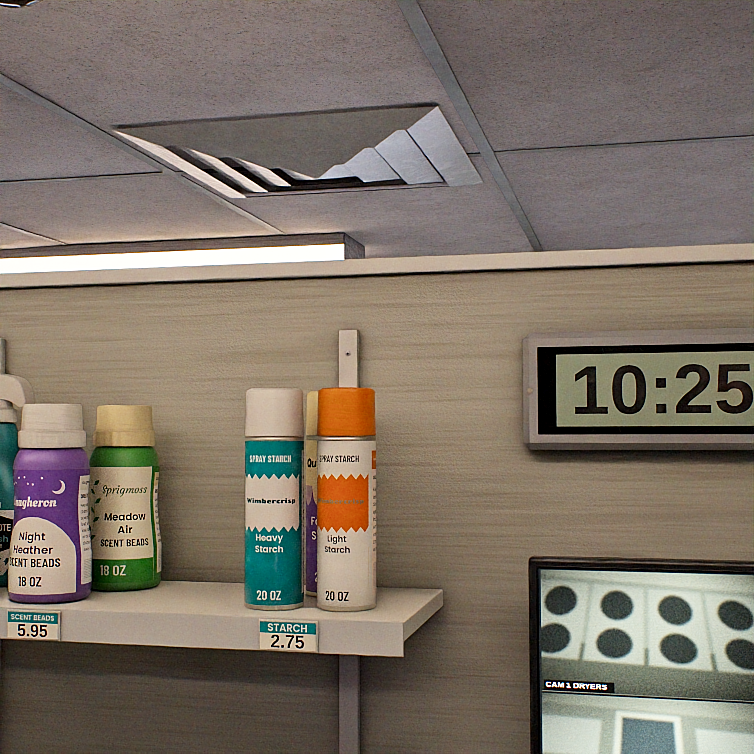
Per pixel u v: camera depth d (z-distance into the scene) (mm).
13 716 1477
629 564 1214
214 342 1437
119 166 2064
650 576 1205
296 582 1192
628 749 1202
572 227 2699
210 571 1422
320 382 1401
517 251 3058
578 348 1296
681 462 1294
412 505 1365
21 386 1385
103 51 1438
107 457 1330
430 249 3017
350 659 1361
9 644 1484
